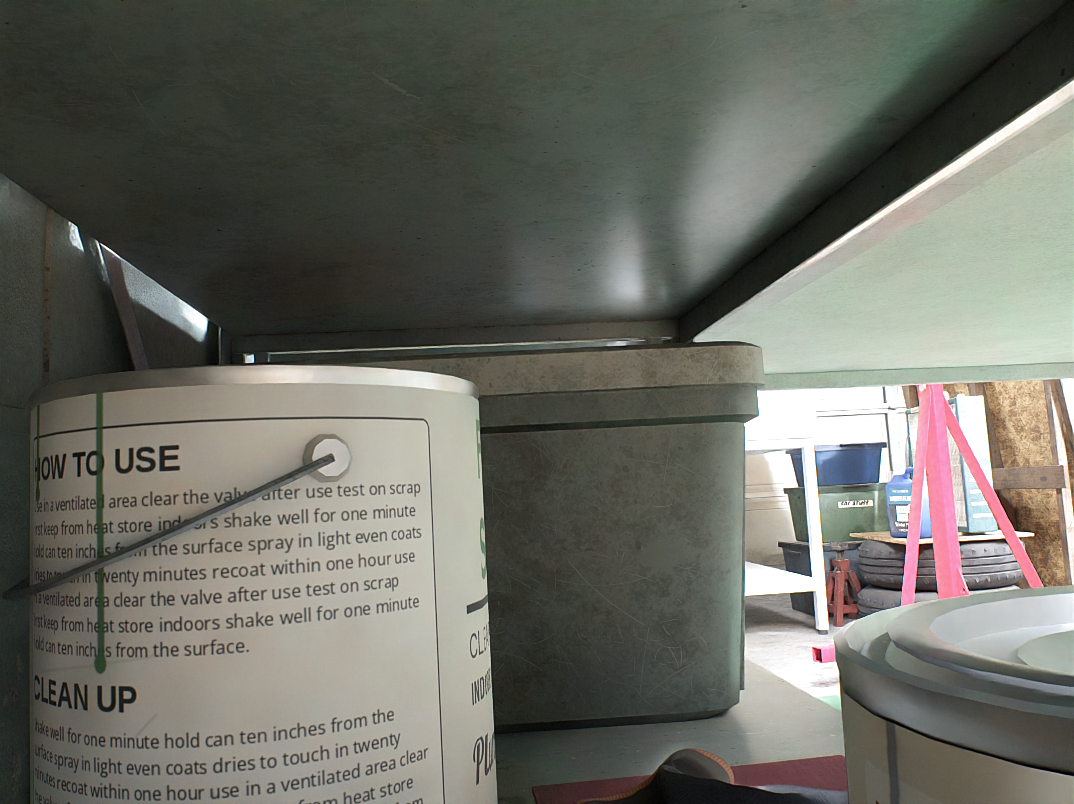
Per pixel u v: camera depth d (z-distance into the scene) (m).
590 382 0.533
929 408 2.868
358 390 0.284
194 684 0.258
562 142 0.425
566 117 0.397
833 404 5.793
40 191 0.449
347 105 0.373
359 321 0.823
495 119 0.395
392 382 0.293
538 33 0.322
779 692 0.606
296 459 0.272
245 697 0.259
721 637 0.542
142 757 0.256
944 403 2.909
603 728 0.541
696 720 0.547
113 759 0.259
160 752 0.256
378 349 0.881
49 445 0.285
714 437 0.546
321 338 0.863
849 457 4.169
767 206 0.542
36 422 0.294
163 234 0.532
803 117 0.410
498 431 0.537
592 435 0.542
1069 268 0.919
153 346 0.673
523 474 0.539
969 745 0.093
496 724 0.532
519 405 0.534
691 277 0.719
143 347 0.651
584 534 0.539
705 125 0.414
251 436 0.268
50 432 0.285
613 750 0.494
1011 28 0.334
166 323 0.706
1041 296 1.065
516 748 0.508
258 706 0.259
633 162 0.457
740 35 0.331
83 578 0.269
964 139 0.386
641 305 0.820
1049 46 0.327
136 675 0.260
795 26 0.326
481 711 0.319
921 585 3.292
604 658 0.536
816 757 0.449
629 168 0.465
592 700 0.535
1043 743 0.085
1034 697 0.094
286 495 0.269
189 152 0.412
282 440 0.271
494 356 0.533
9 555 0.443
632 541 0.540
